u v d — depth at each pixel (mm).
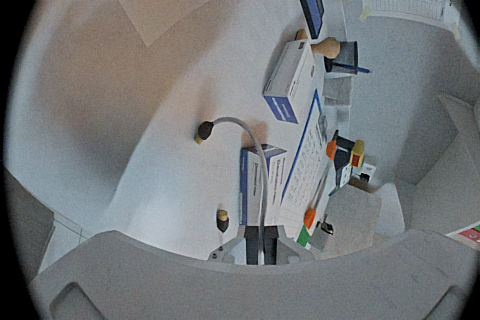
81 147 55
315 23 235
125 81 73
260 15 149
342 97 322
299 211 394
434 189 265
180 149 120
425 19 100
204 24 106
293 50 179
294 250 64
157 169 107
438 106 183
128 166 87
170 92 102
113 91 68
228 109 149
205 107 129
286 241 74
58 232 303
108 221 77
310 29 239
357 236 711
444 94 144
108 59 59
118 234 52
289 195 307
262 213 86
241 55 145
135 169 92
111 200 78
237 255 73
